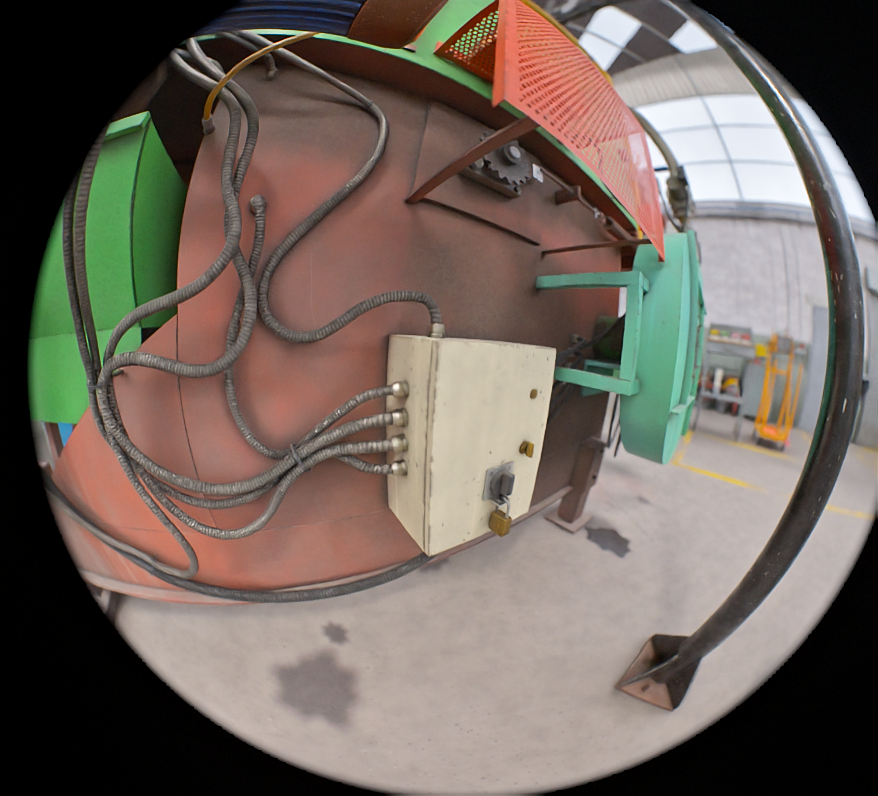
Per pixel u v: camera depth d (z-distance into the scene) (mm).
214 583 256
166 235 217
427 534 369
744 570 416
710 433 2099
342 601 520
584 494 973
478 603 591
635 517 982
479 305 565
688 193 742
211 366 241
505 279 598
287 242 310
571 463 961
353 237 385
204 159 181
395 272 442
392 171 392
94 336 88
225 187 194
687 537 750
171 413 237
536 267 656
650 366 487
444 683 306
